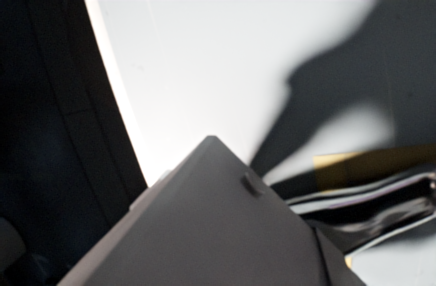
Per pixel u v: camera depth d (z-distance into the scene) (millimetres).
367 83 98
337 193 101
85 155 1385
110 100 537
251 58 112
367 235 92
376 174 107
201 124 131
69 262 1936
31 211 1882
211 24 113
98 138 1305
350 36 95
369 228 91
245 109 121
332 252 73
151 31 124
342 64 99
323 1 94
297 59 105
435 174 83
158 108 137
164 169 149
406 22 84
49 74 1294
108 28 132
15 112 1527
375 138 103
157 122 140
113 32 132
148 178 160
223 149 75
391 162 103
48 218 1802
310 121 112
